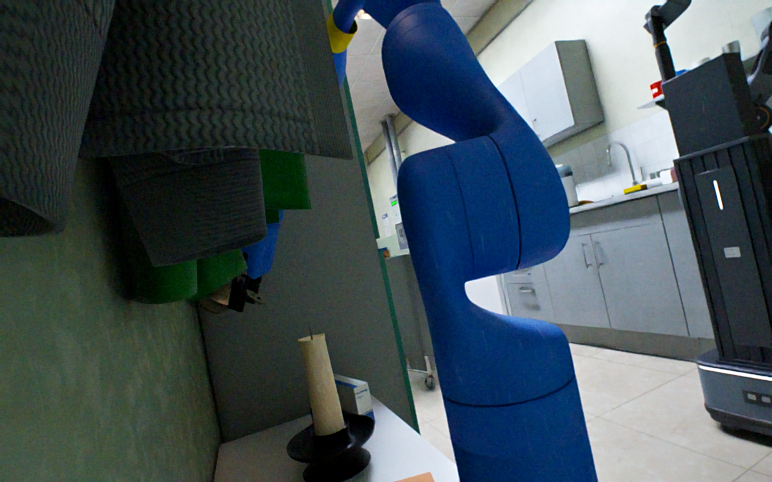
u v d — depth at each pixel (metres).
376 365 0.955
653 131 2.587
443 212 0.239
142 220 0.247
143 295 0.363
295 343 0.904
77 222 0.286
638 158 2.717
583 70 2.903
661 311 2.161
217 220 0.258
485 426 0.239
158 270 0.355
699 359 1.507
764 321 1.280
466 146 0.258
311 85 0.210
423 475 0.454
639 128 2.672
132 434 0.315
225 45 0.170
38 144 0.094
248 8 0.181
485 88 0.308
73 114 0.104
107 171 0.383
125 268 0.384
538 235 0.241
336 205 0.970
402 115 6.073
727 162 1.308
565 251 2.745
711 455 1.342
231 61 0.171
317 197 0.958
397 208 6.208
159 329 0.476
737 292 1.344
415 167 0.255
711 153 1.349
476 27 4.085
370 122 6.321
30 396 0.187
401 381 0.969
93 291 0.292
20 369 0.183
